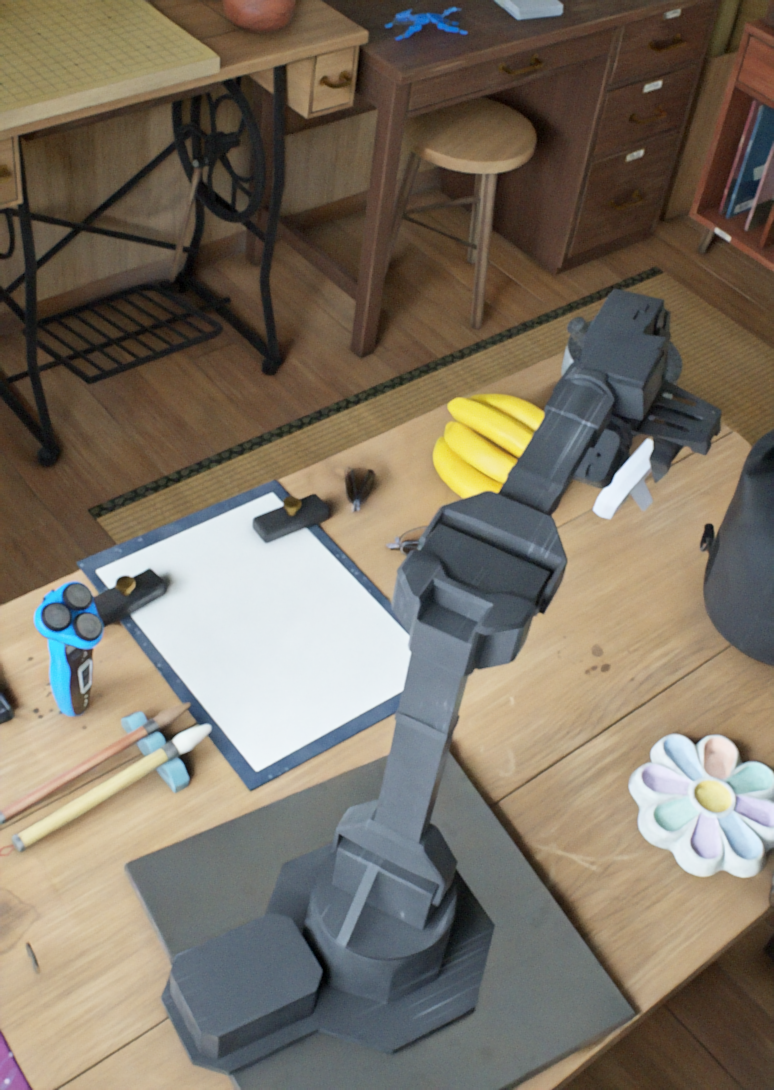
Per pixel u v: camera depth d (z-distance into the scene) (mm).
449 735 987
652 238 3495
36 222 2797
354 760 1376
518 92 3166
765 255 3278
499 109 2991
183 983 1114
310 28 2444
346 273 2950
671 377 1721
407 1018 1161
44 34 2258
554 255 3291
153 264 3081
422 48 2569
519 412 1661
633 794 1381
